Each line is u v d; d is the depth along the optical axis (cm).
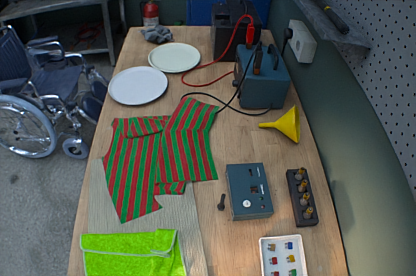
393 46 42.9
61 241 147.1
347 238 63.9
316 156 83.9
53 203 162.9
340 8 61.6
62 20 274.7
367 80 53.8
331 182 76.2
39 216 155.8
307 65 93.0
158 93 98.0
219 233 67.7
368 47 50.3
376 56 49.3
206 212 71.3
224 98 99.0
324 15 57.6
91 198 71.7
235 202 69.0
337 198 71.9
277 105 94.0
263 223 69.6
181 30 129.8
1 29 145.5
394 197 46.6
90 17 276.7
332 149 76.3
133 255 62.1
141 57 114.1
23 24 269.4
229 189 72.6
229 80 105.6
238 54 95.1
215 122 91.4
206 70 109.1
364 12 51.0
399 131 43.3
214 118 92.6
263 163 81.7
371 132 56.4
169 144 83.5
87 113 165.0
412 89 38.8
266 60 91.5
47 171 178.1
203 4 130.9
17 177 172.7
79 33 256.5
